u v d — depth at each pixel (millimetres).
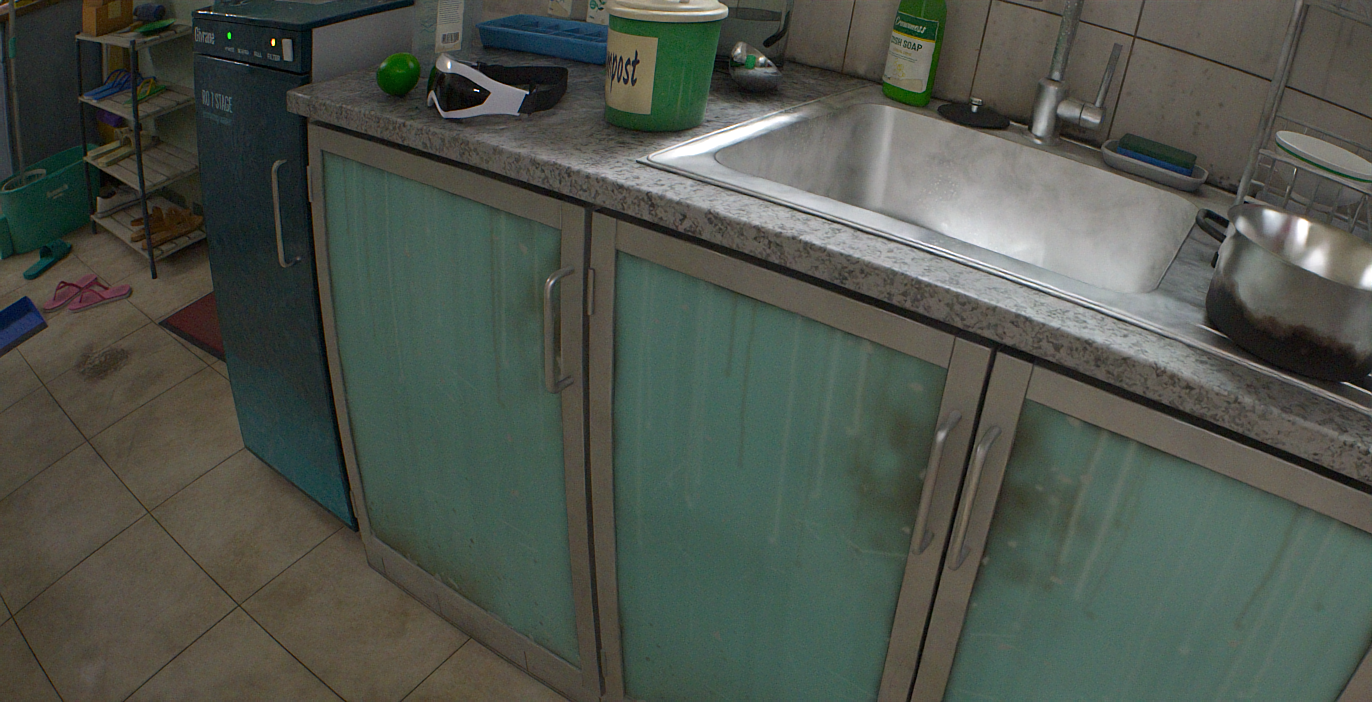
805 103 1113
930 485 807
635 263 867
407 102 927
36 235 1912
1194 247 951
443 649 1323
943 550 888
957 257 790
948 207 1211
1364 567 743
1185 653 847
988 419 802
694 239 837
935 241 811
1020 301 750
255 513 1419
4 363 1477
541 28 1206
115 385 1565
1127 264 1162
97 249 2019
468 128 874
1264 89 1114
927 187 1209
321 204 1013
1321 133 1113
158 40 1652
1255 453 729
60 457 1329
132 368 1632
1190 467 760
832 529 929
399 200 956
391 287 1029
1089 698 913
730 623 1055
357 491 1275
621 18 867
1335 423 695
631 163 851
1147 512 794
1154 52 1143
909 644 958
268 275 1185
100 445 1403
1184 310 802
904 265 762
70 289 1789
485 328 990
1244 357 749
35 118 1925
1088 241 1167
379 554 1373
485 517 1157
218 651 1155
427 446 1142
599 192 819
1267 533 762
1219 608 812
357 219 1001
